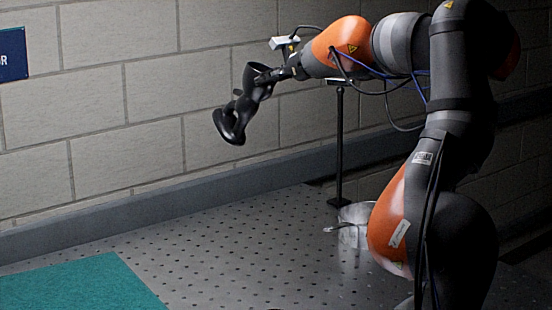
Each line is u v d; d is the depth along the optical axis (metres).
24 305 1.836
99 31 2.177
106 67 2.222
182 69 2.397
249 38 2.536
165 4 2.297
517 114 3.667
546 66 3.805
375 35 1.618
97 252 2.157
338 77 2.365
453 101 1.358
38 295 1.890
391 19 1.599
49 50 2.089
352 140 2.940
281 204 2.508
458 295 1.291
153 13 2.278
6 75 2.018
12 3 1.981
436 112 1.382
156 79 2.344
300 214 2.422
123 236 2.268
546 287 1.893
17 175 2.117
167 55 2.351
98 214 2.293
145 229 2.319
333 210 2.450
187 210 2.509
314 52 1.792
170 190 2.448
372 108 3.006
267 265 2.071
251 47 2.551
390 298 1.874
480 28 1.377
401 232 1.299
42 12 2.046
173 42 2.350
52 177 2.193
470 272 1.272
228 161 2.610
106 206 2.308
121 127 2.308
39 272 2.019
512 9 3.486
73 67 2.152
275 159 2.712
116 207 2.329
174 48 2.358
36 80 2.087
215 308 1.842
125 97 2.292
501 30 1.406
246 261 2.097
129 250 2.171
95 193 2.301
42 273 2.013
